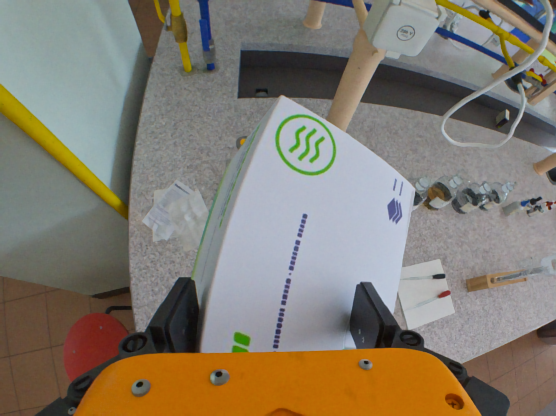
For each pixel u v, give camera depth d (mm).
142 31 972
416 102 883
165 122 424
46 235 336
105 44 260
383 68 778
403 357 72
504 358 1957
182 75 439
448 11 927
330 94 728
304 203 120
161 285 412
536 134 1271
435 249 694
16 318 640
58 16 143
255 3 536
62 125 208
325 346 135
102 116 309
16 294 648
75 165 232
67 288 636
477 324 727
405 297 632
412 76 843
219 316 97
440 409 59
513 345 2018
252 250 105
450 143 783
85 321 538
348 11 695
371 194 151
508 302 795
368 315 118
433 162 736
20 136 146
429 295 661
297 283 121
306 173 119
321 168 125
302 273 123
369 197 150
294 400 50
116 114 359
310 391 54
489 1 254
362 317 126
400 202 172
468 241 750
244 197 100
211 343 95
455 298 703
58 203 284
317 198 125
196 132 459
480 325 731
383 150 666
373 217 153
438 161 746
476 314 729
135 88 421
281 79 660
